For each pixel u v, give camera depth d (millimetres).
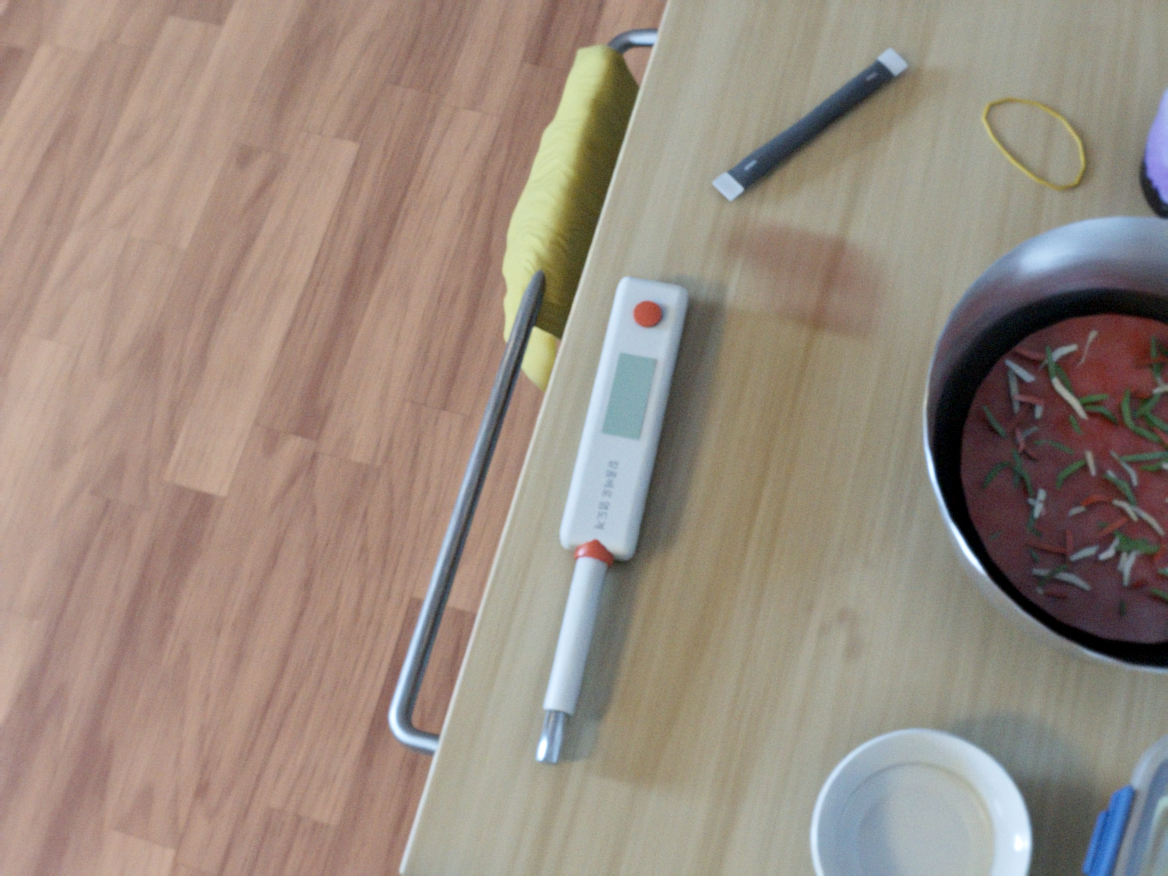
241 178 1620
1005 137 692
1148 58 708
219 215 1604
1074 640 594
